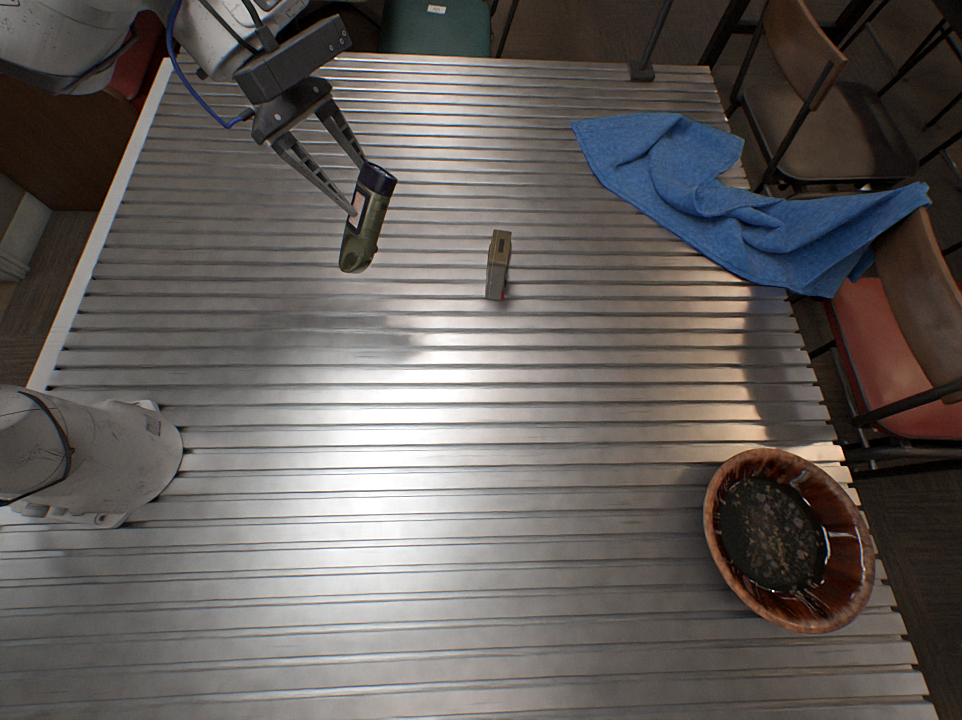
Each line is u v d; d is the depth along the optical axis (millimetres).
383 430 655
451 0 1485
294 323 718
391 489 622
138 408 606
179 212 794
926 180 1920
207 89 923
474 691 534
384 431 655
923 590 1255
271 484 616
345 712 519
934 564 1285
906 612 1230
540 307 756
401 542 606
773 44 909
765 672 569
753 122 1095
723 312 772
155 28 1364
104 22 326
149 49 1329
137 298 721
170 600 555
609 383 711
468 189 854
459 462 642
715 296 784
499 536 606
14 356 1384
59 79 358
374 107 930
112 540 578
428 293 755
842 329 853
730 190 847
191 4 360
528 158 895
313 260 769
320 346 705
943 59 2279
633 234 831
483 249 798
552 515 631
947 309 579
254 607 556
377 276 763
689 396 704
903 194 653
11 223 1464
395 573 580
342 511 607
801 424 708
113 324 700
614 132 933
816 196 1036
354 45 2080
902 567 1276
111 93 1193
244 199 814
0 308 1446
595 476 645
